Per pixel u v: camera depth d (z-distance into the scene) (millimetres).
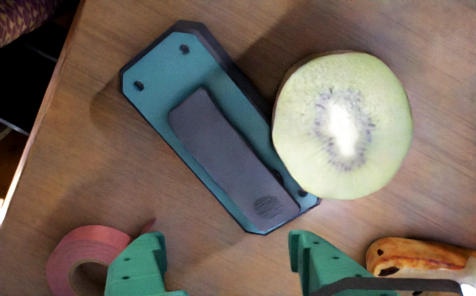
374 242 267
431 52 226
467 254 257
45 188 283
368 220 265
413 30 223
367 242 270
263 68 239
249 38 234
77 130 266
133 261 136
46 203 287
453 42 223
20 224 296
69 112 262
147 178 272
